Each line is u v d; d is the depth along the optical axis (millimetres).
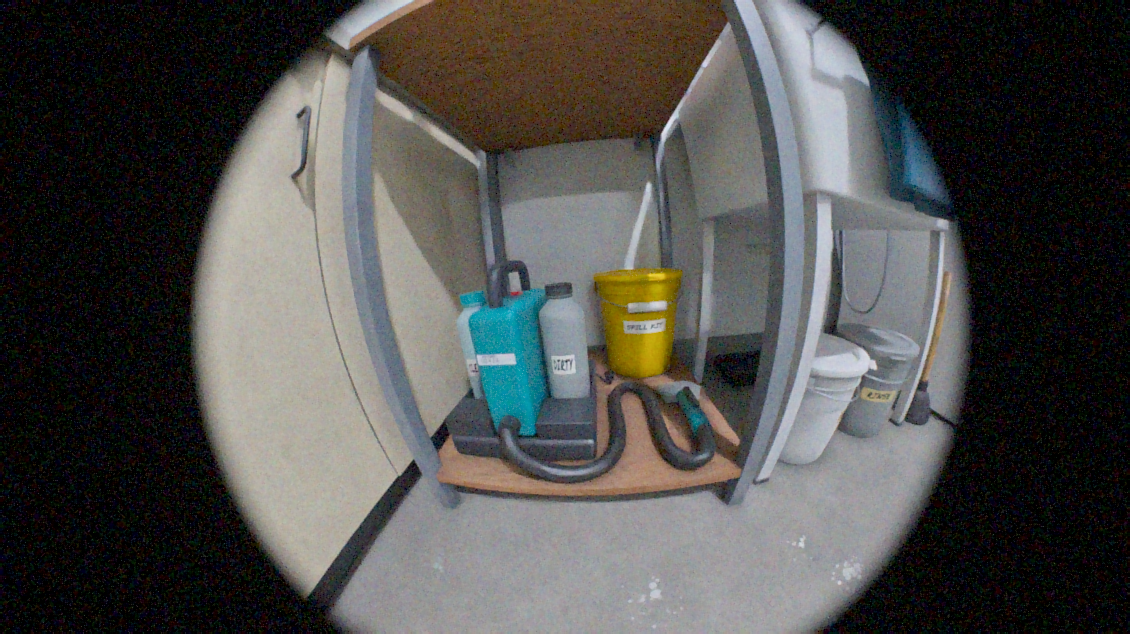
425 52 218
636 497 401
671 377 637
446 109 401
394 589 197
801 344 288
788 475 356
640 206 759
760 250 683
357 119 192
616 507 384
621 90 421
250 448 108
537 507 395
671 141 684
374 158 304
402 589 201
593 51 292
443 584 229
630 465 369
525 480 352
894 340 324
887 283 470
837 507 243
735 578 211
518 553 300
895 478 217
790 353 251
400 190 388
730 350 882
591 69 345
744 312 836
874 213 242
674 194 739
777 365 257
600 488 330
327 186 223
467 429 388
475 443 390
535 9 185
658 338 612
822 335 422
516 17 196
